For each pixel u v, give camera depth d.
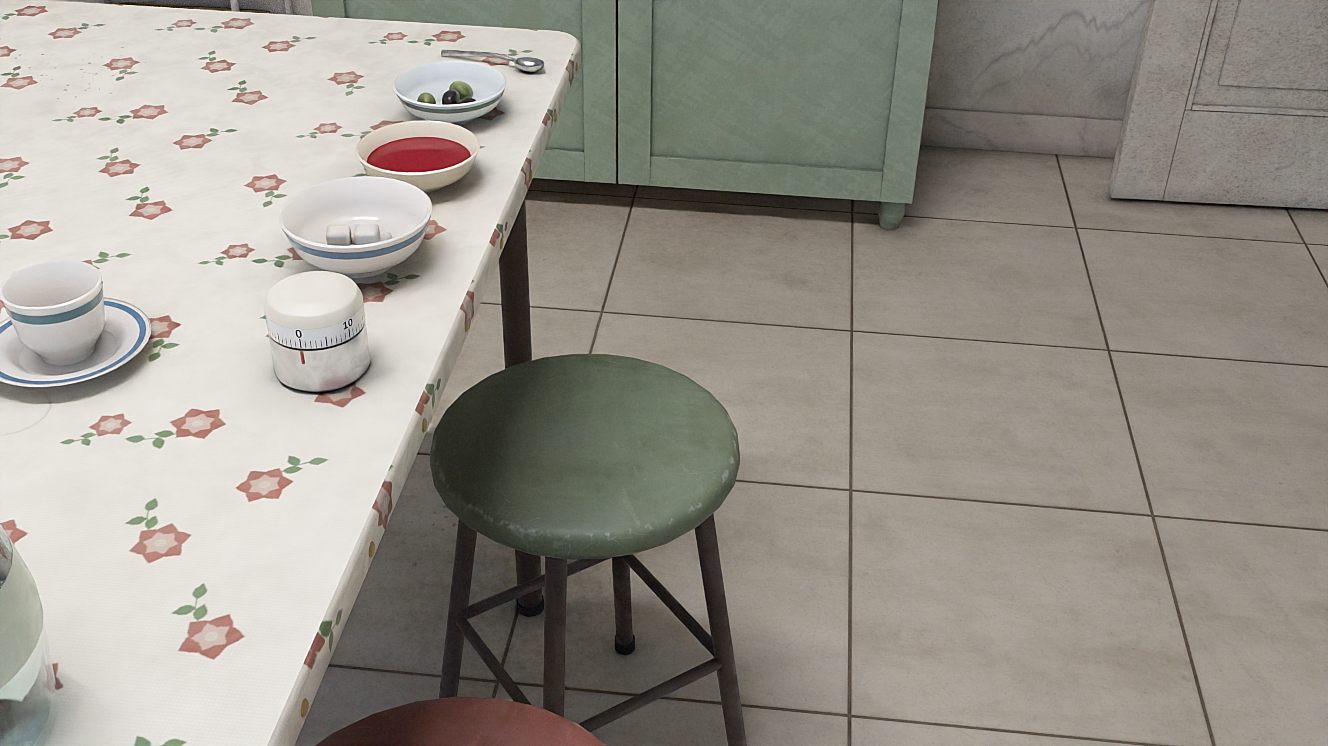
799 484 2.032
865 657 1.753
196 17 1.451
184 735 0.676
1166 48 2.594
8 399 0.897
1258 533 1.963
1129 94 2.681
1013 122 2.918
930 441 2.122
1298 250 2.631
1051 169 2.892
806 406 2.190
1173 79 2.626
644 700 1.432
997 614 1.820
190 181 1.150
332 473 0.842
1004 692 1.709
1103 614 1.824
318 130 1.234
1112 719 1.678
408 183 1.110
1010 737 1.652
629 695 1.695
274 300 0.890
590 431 1.346
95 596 0.753
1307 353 2.342
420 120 1.256
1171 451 2.114
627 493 1.274
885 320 2.401
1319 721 1.682
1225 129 2.674
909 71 2.450
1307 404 2.221
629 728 1.652
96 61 1.351
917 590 1.854
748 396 2.209
